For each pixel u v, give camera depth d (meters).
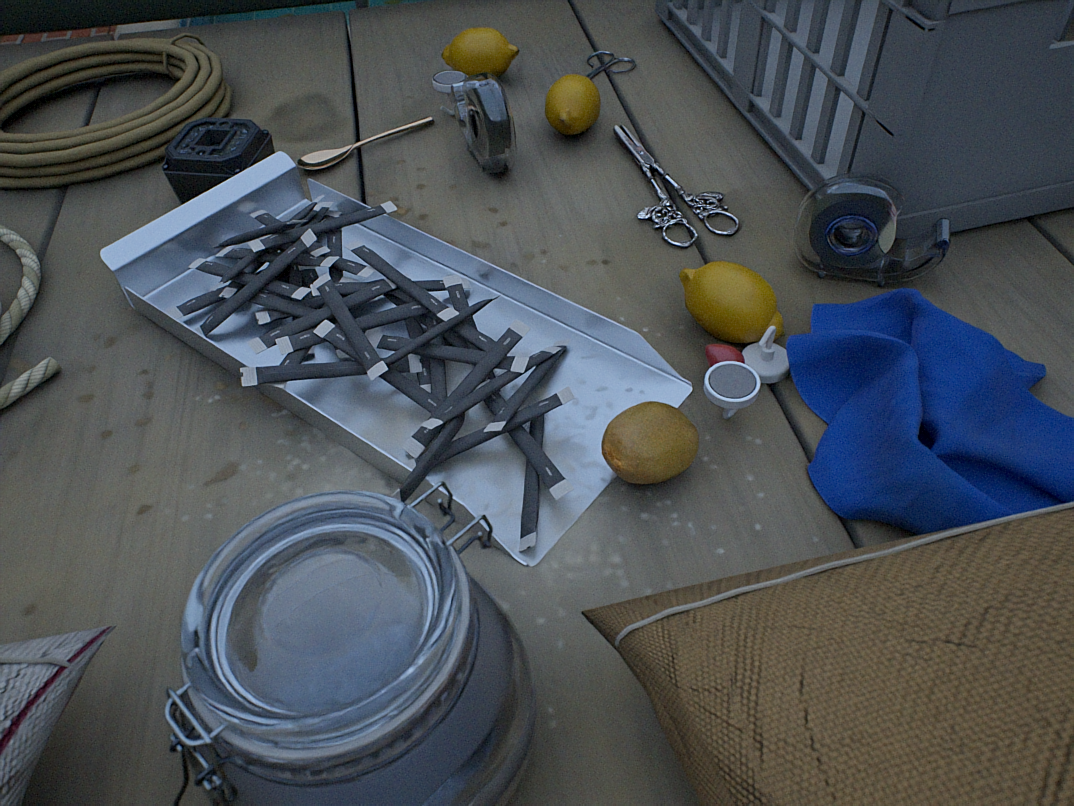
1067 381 0.541
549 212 0.691
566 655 0.427
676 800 0.379
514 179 0.726
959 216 0.629
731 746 0.298
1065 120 0.594
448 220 0.688
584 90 0.733
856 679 0.295
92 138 0.728
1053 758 0.258
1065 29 0.777
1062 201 0.645
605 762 0.391
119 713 0.417
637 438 0.466
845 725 0.285
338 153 0.757
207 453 0.528
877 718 0.282
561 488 0.477
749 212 0.679
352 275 0.642
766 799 0.282
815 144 0.663
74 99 0.851
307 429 0.539
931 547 0.357
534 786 0.385
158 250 0.626
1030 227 0.650
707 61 0.829
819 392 0.534
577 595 0.450
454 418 0.514
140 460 0.527
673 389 0.548
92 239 0.688
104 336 0.607
